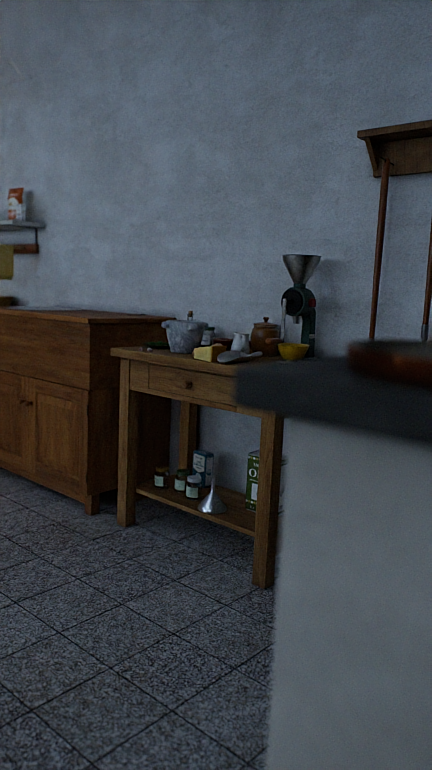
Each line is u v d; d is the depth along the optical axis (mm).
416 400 577
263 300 2704
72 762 1382
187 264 2991
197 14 2820
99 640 1860
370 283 2358
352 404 622
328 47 2392
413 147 2174
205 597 2149
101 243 3419
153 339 2980
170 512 2945
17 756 1392
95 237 3450
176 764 1390
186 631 1931
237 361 2273
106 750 1422
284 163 2570
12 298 3984
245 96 2677
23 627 1911
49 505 2964
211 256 2884
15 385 3153
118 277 3347
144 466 3066
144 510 2957
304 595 706
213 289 2892
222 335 2879
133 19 3070
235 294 2806
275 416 2128
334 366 762
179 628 1946
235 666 1762
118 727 1498
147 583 2231
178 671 1727
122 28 3138
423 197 2194
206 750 1436
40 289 3859
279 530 2341
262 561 2217
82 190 3493
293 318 2399
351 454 650
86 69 3379
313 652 705
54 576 2252
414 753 630
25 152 3841
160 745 1445
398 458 615
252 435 2809
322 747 707
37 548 2481
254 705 1600
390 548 629
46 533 2633
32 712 1538
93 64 3336
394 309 2302
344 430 653
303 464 692
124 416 2669
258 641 1893
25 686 1633
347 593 668
